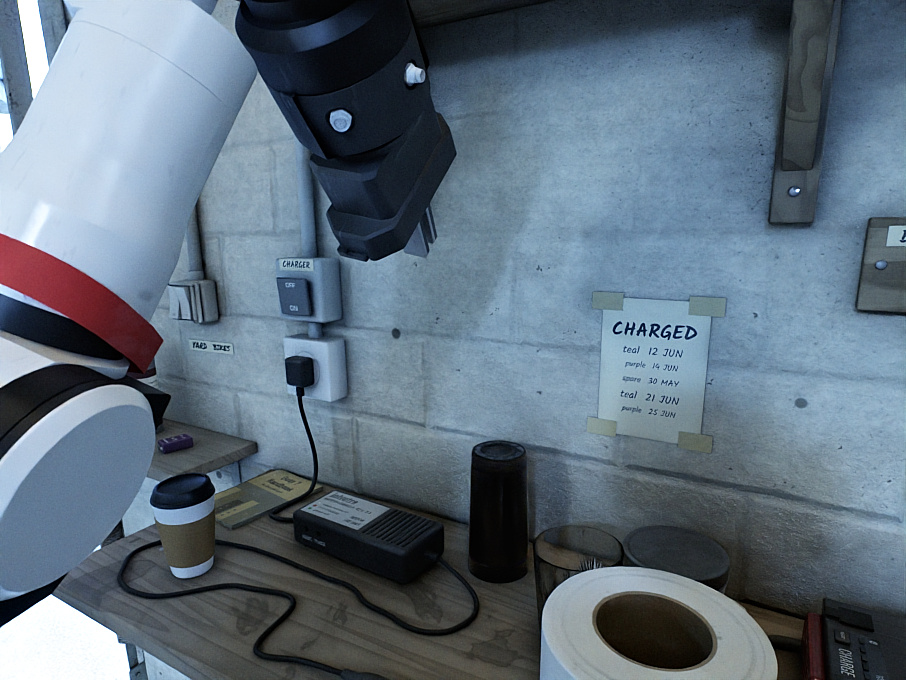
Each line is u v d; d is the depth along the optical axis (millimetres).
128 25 209
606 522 656
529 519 708
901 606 524
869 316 491
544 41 581
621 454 630
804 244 504
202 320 900
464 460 739
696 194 539
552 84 586
